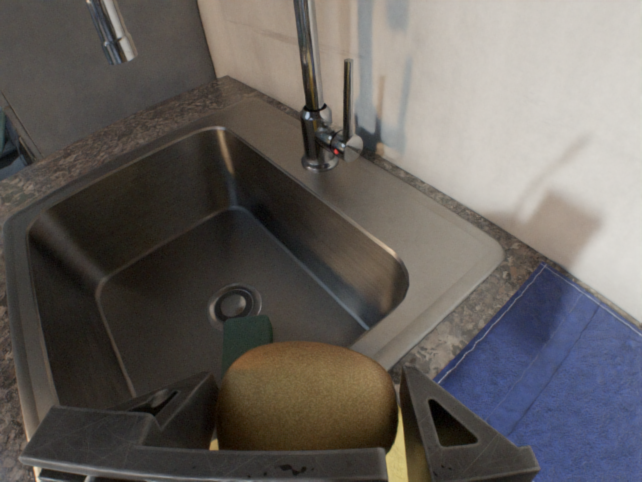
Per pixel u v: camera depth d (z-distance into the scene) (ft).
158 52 2.219
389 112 1.382
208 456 0.226
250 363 0.398
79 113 2.104
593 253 0.970
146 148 1.803
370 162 1.528
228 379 0.390
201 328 1.686
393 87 1.288
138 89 2.280
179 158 1.893
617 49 0.643
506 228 1.216
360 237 1.300
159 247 2.082
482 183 1.200
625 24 0.601
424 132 1.292
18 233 1.435
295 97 1.882
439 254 1.162
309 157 1.492
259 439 0.339
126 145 1.871
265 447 0.337
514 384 0.846
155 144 1.821
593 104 0.759
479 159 1.155
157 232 2.041
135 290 1.874
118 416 0.253
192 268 1.950
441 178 1.352
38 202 1.576
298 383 0.365
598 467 0.679
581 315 0.952
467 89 1.042
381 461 0.220
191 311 1.757
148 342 1.651
